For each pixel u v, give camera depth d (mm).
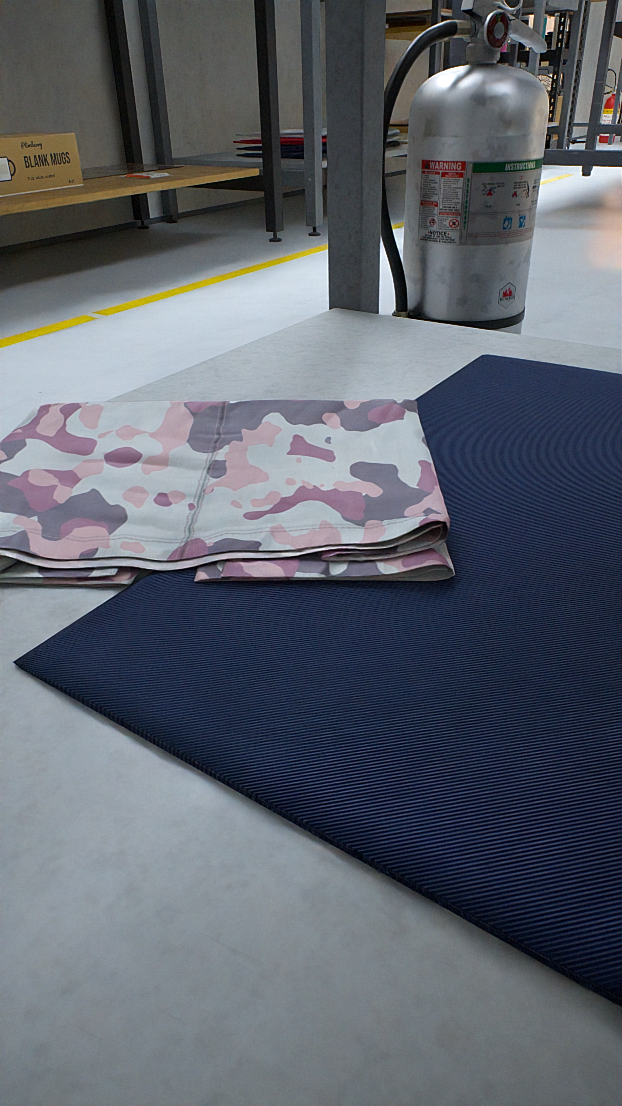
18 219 2201
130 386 1169
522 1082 167
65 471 426
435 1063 171
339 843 218
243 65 2766
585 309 1498
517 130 900
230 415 489
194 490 411
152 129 2508
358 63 644
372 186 707
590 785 232
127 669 284
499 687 272
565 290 1639
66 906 206
